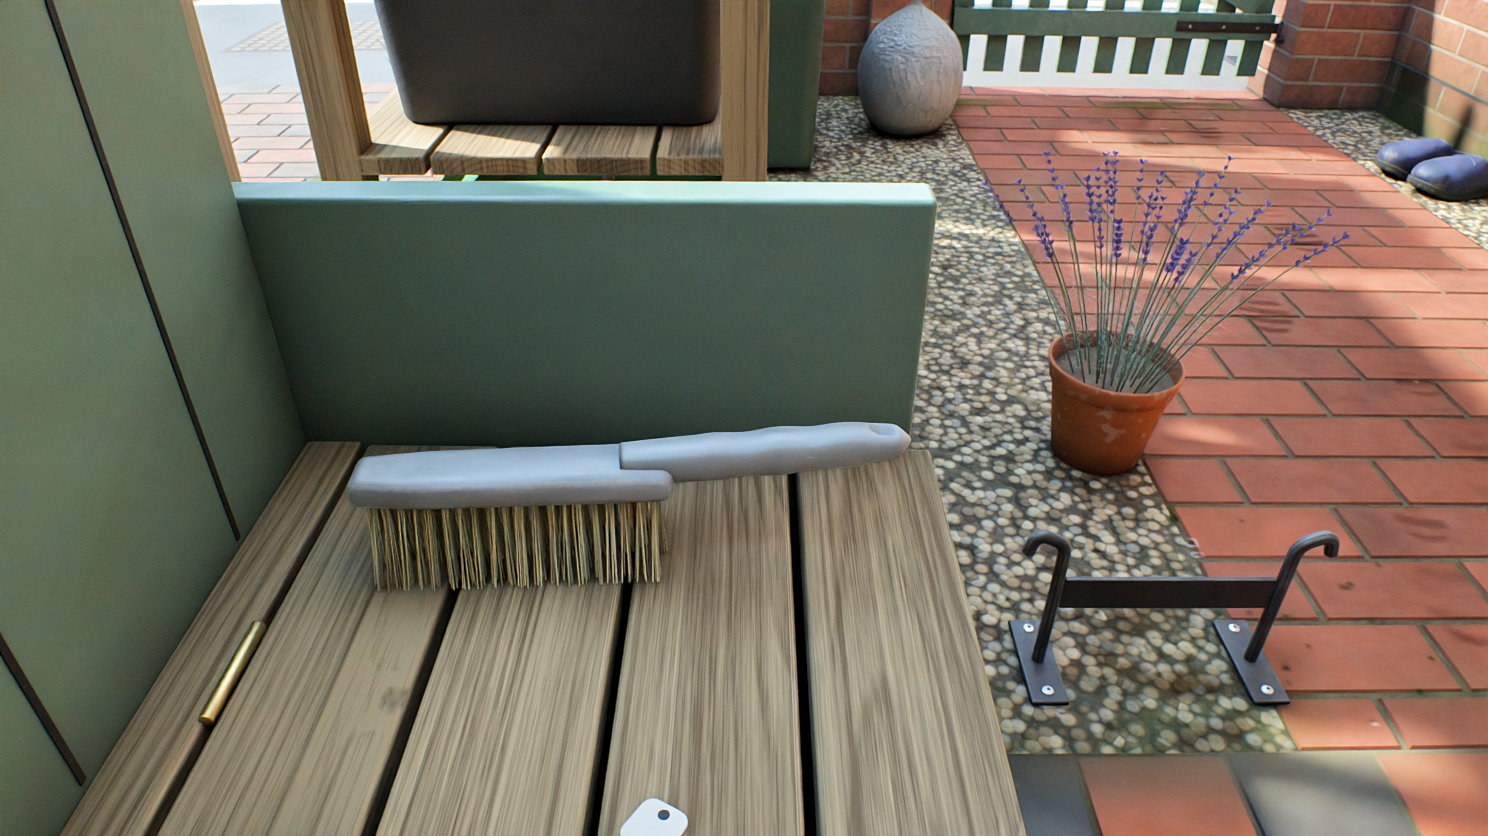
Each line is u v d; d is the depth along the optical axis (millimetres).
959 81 2481
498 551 501
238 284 528
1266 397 1517
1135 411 1260
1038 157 2445
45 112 376
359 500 483
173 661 461
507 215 530
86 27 398
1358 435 1431
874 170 2360
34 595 373
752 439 493
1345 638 1093
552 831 389
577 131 1005
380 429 610
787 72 2195
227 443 518
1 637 354
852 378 586
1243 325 1714
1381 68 2771
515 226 534
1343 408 1492
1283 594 1000
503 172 950
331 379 590
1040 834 893
